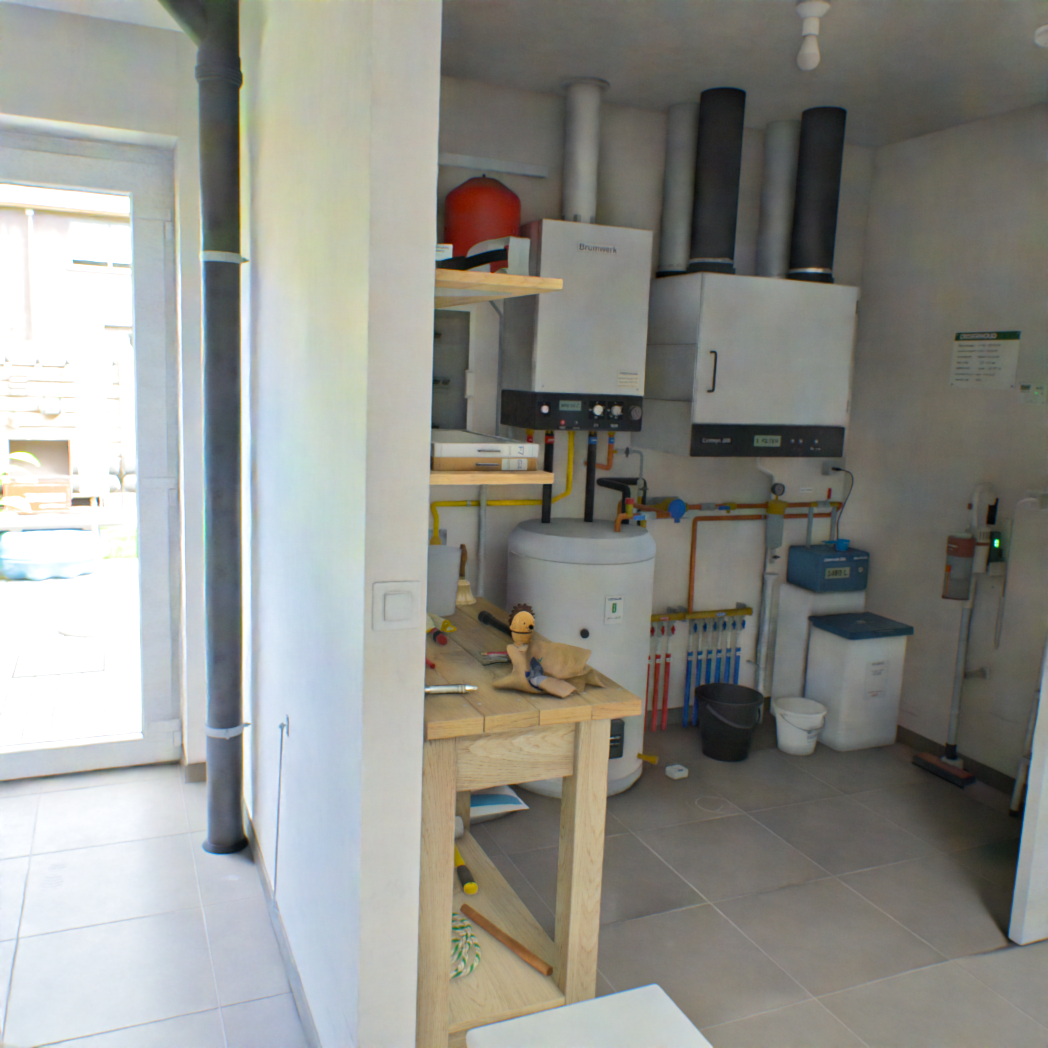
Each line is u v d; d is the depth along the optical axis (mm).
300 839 2211
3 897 2658
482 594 3662
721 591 4220
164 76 3041
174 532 3475
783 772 3734
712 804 3426
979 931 2688
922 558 3974
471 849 2529
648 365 3755
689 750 3917
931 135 3876
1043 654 3358
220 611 2833
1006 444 3588
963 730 3803
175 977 2344
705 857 3042
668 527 4057
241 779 2961
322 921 1993
